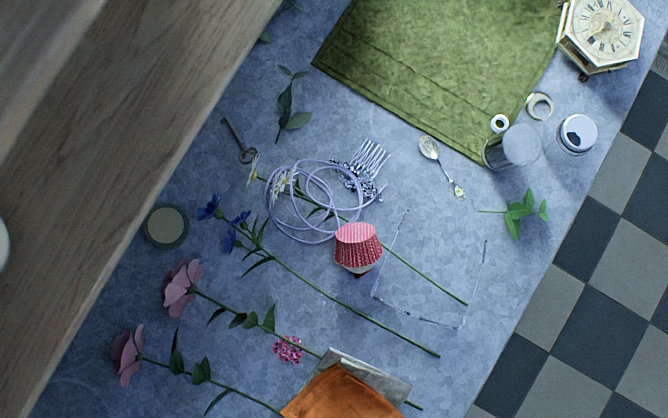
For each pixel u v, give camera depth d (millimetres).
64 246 787
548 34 1334
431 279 1274
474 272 1286
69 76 810
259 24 818
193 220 1295
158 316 1275
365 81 1321
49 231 789
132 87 808
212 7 820
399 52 1328
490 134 1311
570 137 1208
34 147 800
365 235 1226
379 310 1278
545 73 1330
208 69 811
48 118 804
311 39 1335
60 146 800
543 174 1307
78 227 790
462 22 1336
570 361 2157
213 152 1310
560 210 1300
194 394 1260
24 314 778
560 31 1309
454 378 1264
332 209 1298
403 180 1305
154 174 797
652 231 2204
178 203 1299
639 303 2178
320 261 1288
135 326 1273
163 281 1283
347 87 1325
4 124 436
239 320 1222
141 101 806
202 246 1290
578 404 2141
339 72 1324
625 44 1268
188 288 1235
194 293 1274
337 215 1270
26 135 802
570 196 1303
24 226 790
